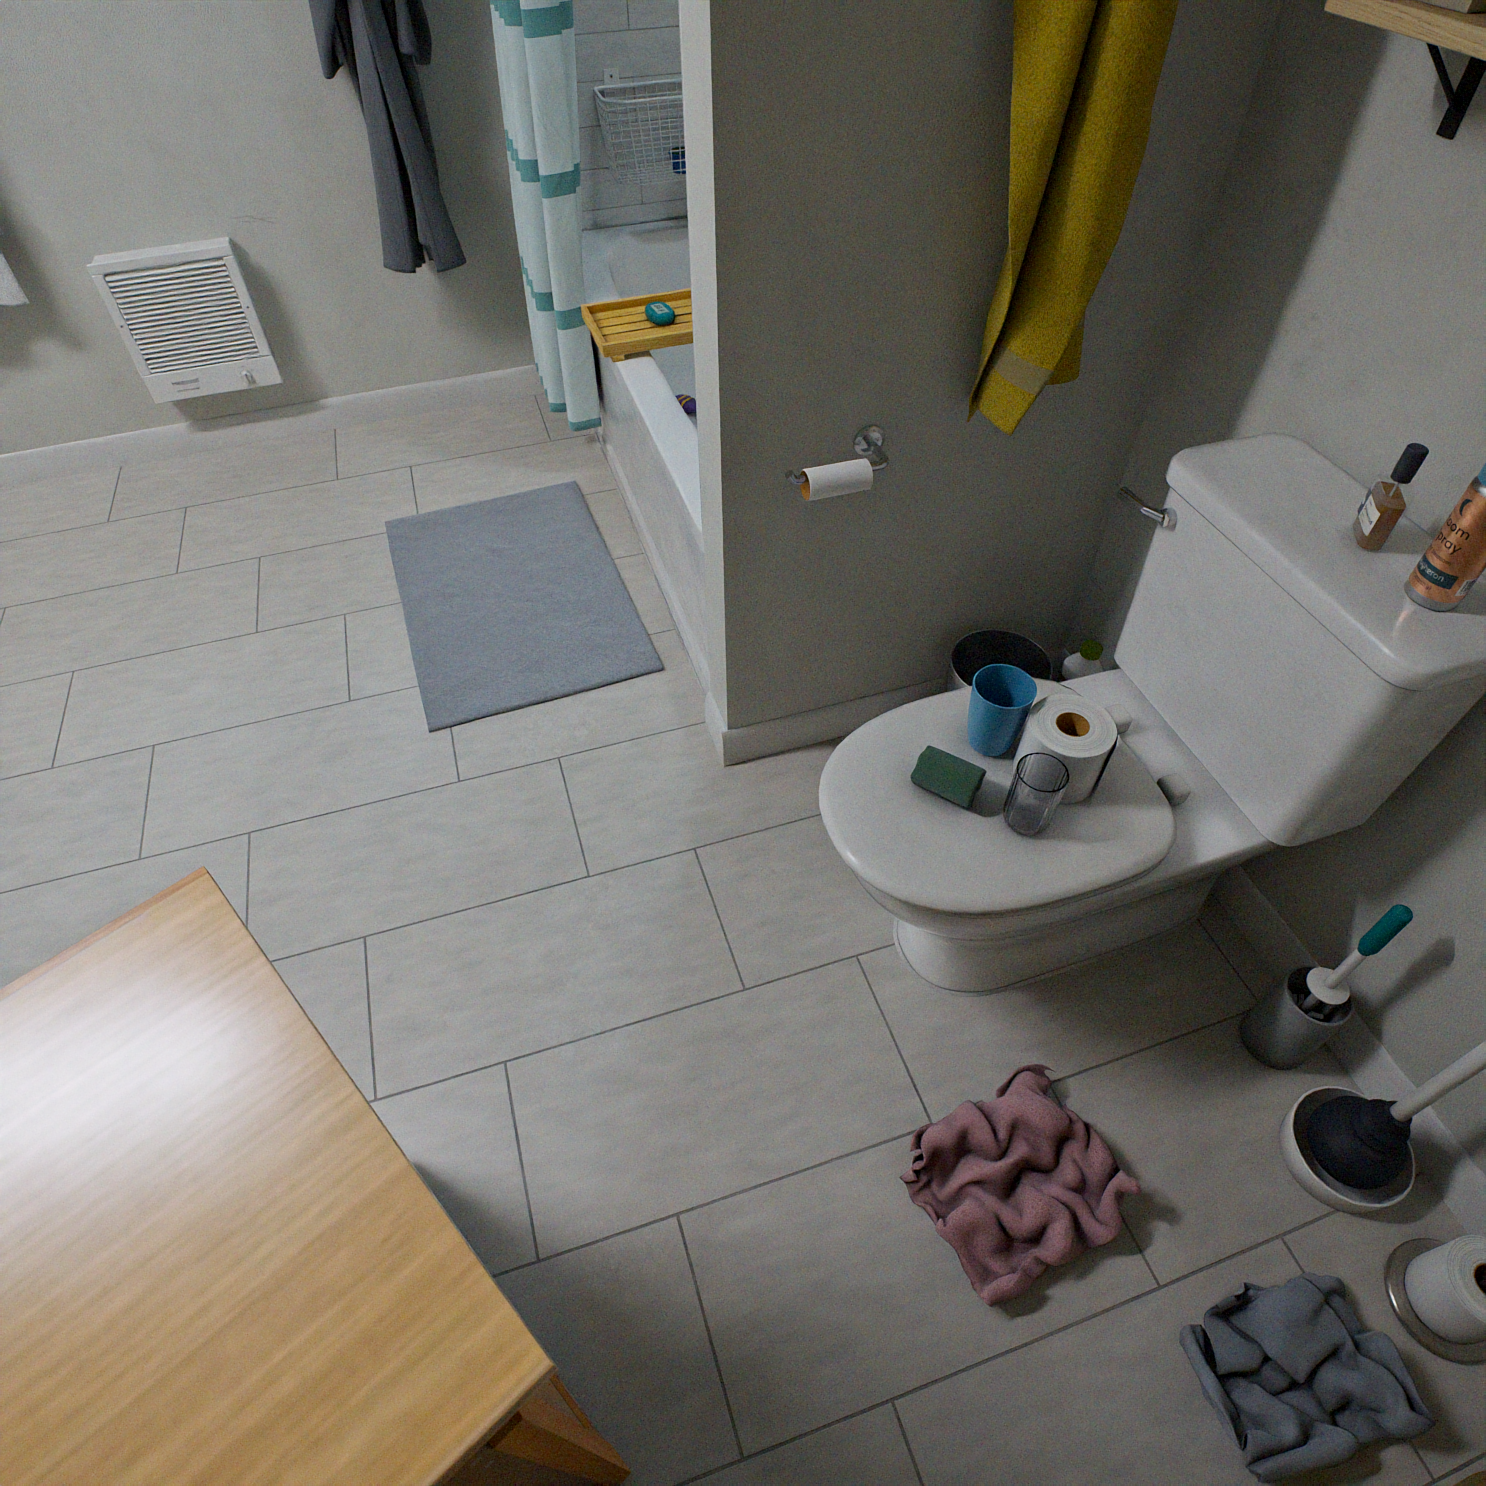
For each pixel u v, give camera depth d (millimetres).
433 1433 538
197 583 2279
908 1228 1309
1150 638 1370
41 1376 554
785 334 1256
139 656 2105
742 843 1753
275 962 1590
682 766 1879
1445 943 1241
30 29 1928
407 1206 622
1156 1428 1148
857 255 1207
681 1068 1466
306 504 2500
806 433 1383
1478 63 934
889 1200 1334
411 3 2066
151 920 769
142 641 2139
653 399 1947
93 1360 560
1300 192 1178
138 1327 573
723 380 1277
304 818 1796
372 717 1973
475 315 2667
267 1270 595
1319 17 1090
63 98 2029
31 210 2157
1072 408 1506
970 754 1307
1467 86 950
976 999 1540
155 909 776
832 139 1092
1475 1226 1276
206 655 2105
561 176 2029
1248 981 1557
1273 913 1545
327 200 2343
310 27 2082
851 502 1505
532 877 1704
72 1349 564
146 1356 562
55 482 2588
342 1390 552
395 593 2246
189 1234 609
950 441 1478
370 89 2090
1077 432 1547
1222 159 1265
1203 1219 1311
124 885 1694
